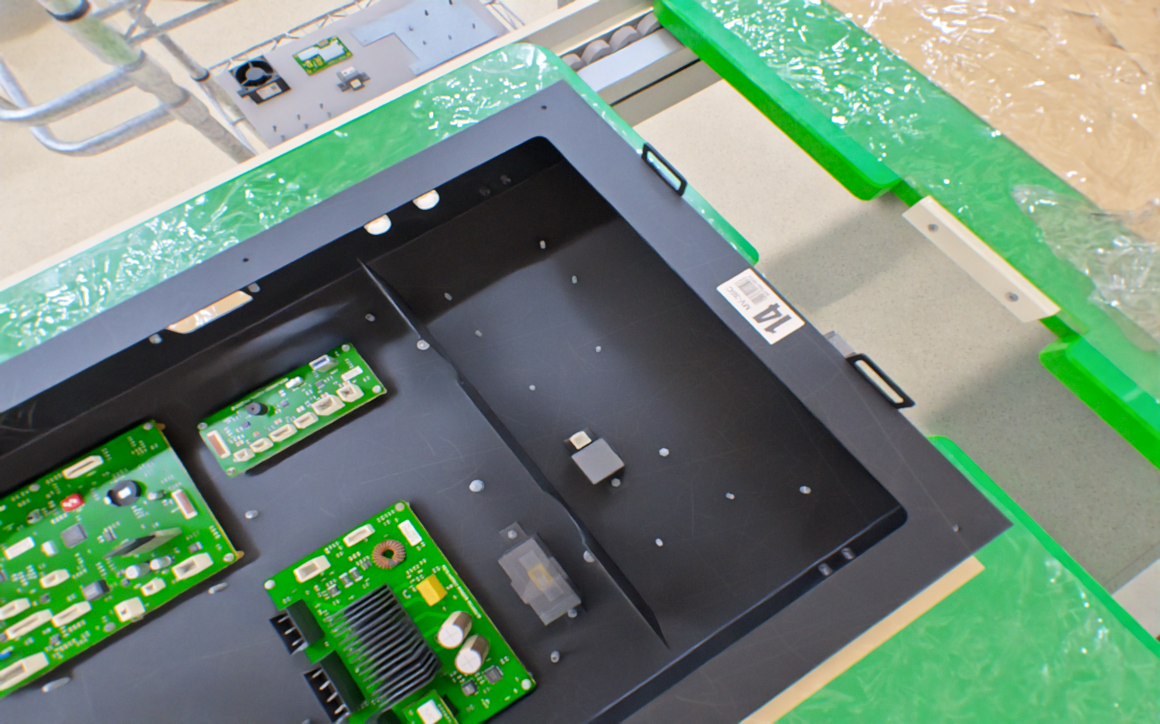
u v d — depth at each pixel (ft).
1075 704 1.111
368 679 1.090
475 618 1.119
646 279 1.360
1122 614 1.156
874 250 4.222
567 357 1.307
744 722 1.101
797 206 4.335
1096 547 3.615
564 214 1.413
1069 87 1.509
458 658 1.026
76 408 1.248
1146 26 1.562
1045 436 3.818
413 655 1.022
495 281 1.364
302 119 2.367
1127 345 1.316
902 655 1.140
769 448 1.243
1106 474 3.743
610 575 0.961
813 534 1.191
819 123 1.499
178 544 1.165
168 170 4.498
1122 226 1.401
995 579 1.177
